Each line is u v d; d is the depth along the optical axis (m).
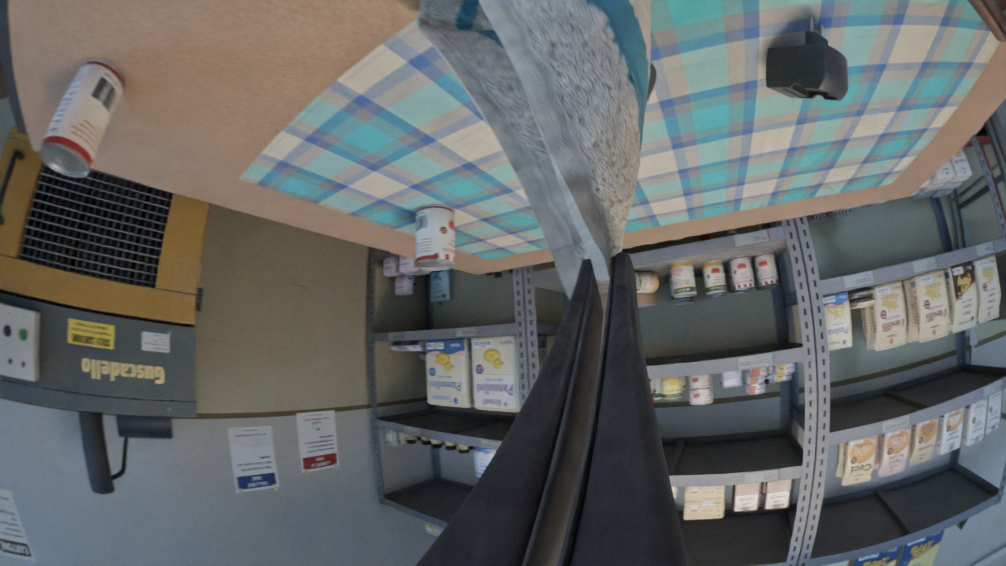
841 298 0.730
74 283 0.359
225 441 1.010
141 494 0.612
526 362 1.215
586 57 0.089
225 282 1.166
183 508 0.741
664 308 1.419
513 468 0.052
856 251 0.978
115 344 0.438
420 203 0.626
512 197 0.625
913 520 0.399
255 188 0.493
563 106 0.090
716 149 0.457
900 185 0.488
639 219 0.758
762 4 0.199
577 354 0.069
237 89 0.274
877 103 0.272
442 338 1.449
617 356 0.063
